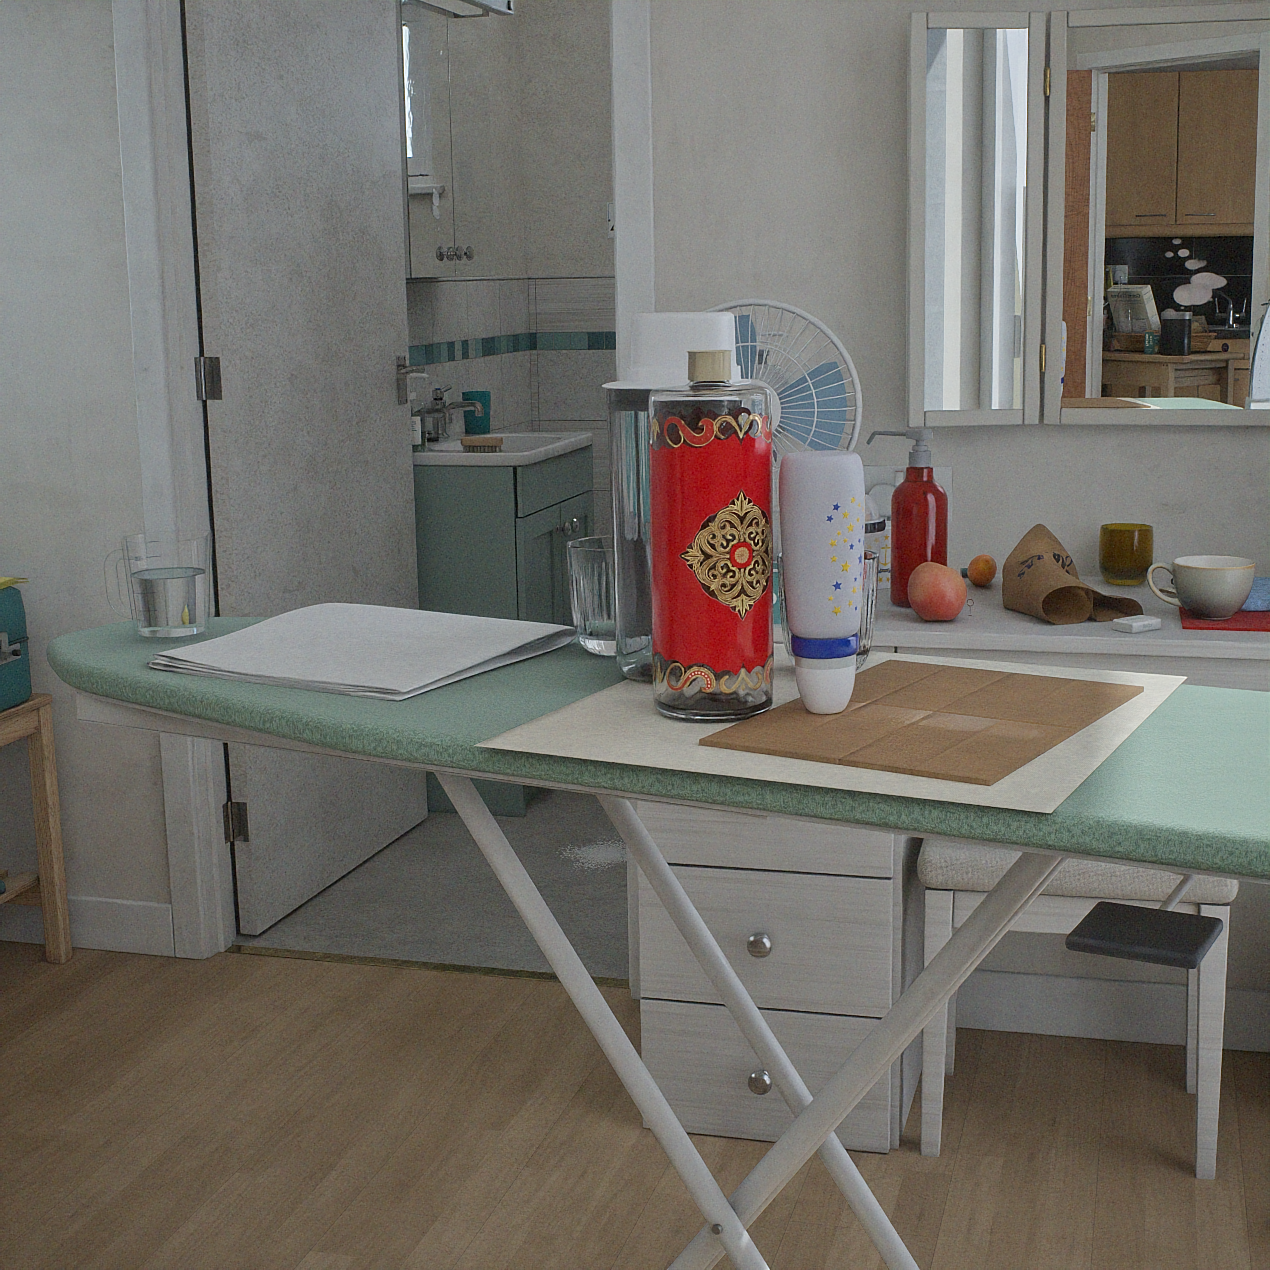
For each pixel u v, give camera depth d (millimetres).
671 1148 1379
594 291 5193
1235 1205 2405
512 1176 2532
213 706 1442
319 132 3567
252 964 3339
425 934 3478
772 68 2802
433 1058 2923
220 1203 2468
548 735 1288
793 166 2822
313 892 3675
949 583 2435
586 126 5118
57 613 3322
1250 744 1227
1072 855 1094
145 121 3078
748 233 2860
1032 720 1286
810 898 2529
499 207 5017
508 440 4539
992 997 2973
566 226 5188
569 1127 2677
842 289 2838
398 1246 2351
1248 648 2295
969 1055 2893
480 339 4887
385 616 1634
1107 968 2929
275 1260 2321
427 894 3703
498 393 5037
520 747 1256
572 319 5226
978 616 2498
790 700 1378
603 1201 2459
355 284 3744
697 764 1204
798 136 2812
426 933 3483
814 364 2872
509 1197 2474
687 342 1412
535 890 1413
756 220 2853
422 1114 2726
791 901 2537
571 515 4422
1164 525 2776
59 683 3349
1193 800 1102
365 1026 3053
